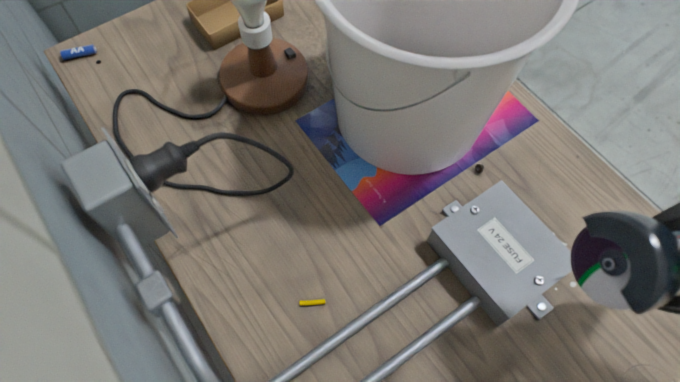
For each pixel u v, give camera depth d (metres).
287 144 0.723
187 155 0.458
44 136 0.496
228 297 0.623
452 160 0.687
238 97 0.732
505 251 0.602
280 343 0.599
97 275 0.367
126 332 0.349
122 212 0.429
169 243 0.655
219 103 0.742
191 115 0.736
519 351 0.596
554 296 0.625
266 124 0.738
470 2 0.675
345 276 0.635
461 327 0.608
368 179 0.697
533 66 1.940
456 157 0.685
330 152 0.716
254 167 0.706
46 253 0.288
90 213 0.405
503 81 0.527
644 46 1.984
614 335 0.605
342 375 0.583
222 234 0.660
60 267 0.297
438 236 0.612
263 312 0.615
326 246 0.653
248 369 0.586
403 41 0.765
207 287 0.629
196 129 0.733
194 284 0.630
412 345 0.581
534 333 0.605
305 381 0.580
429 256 0.648
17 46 0.723
